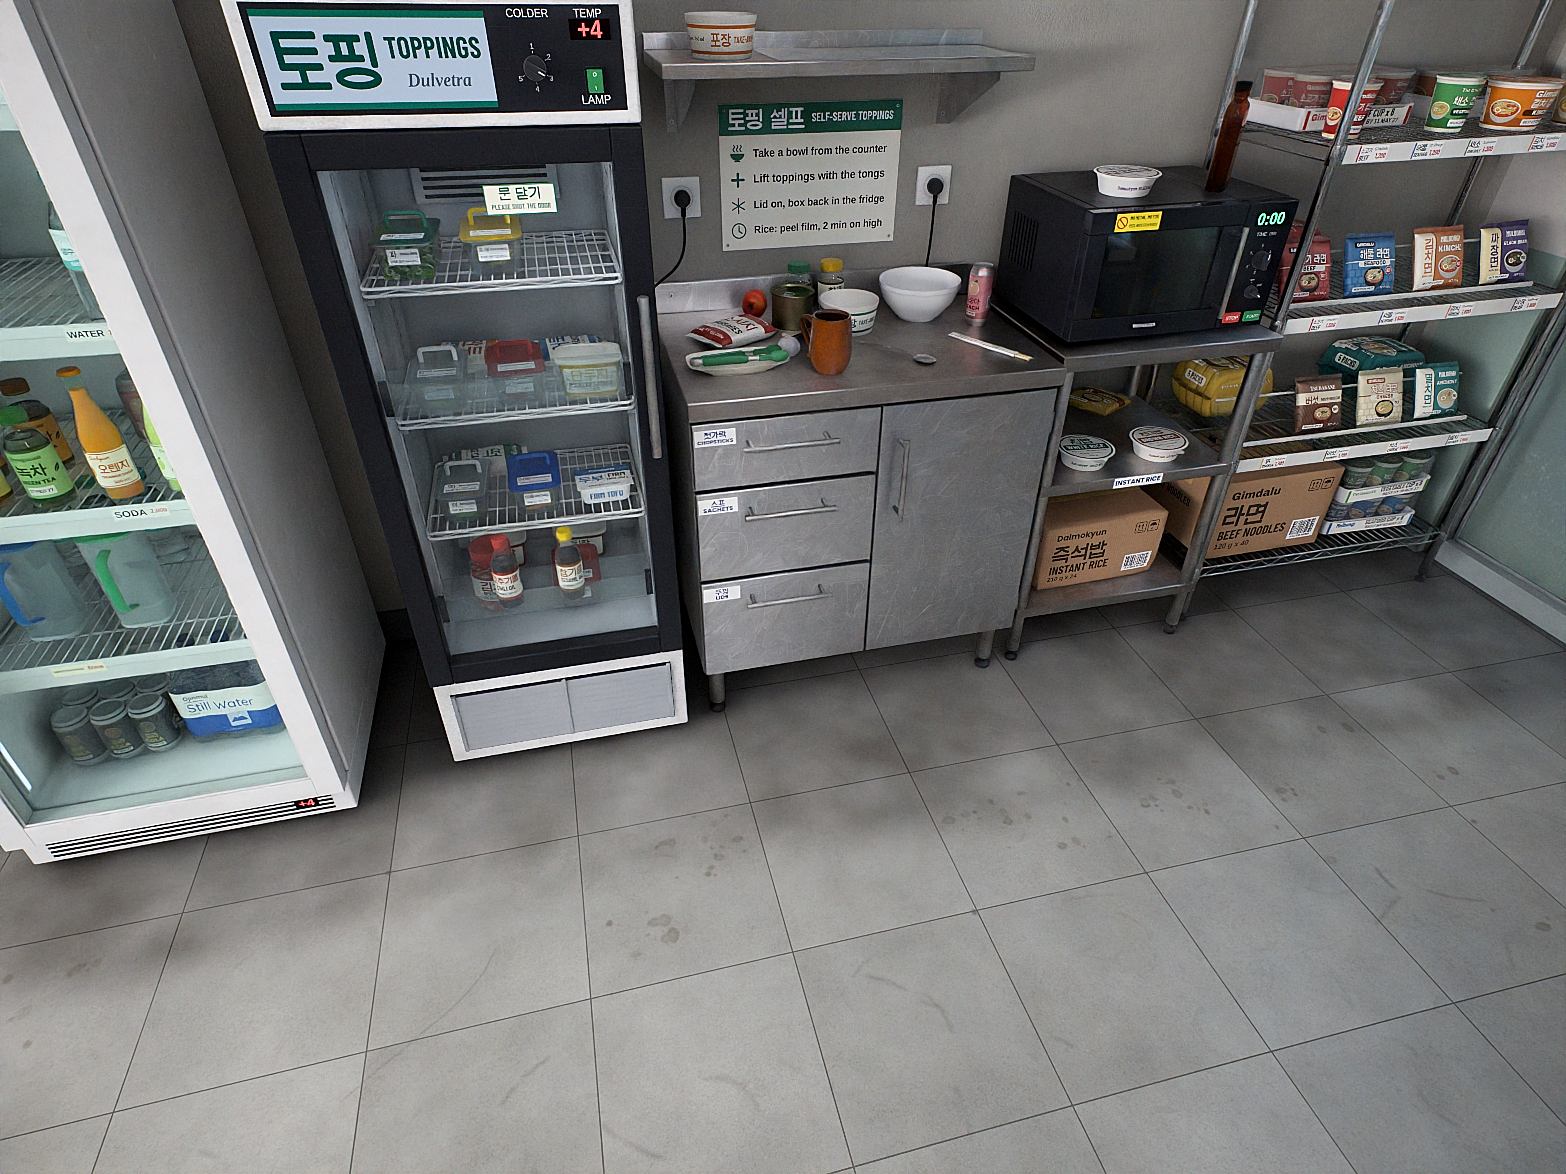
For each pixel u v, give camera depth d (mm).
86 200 1279
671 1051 1648
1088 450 2303
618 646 2078
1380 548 2778
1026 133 2247
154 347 1403
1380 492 2729
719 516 1986
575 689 2140
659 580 2002
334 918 1870
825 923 1865
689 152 2081
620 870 1969
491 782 2174
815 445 1890
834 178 2189
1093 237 1933
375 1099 1580
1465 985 1773
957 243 2362
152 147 1487
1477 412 2781
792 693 2441
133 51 1474
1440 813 2122
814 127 2113
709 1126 1545
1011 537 2231
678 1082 1604
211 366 1590
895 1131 1541
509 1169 1491
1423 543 2813
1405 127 2221
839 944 1826
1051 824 2082
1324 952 1825
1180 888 1944
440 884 1937
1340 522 2764
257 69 1321
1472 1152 1531
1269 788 2178
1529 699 2448
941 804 2127
